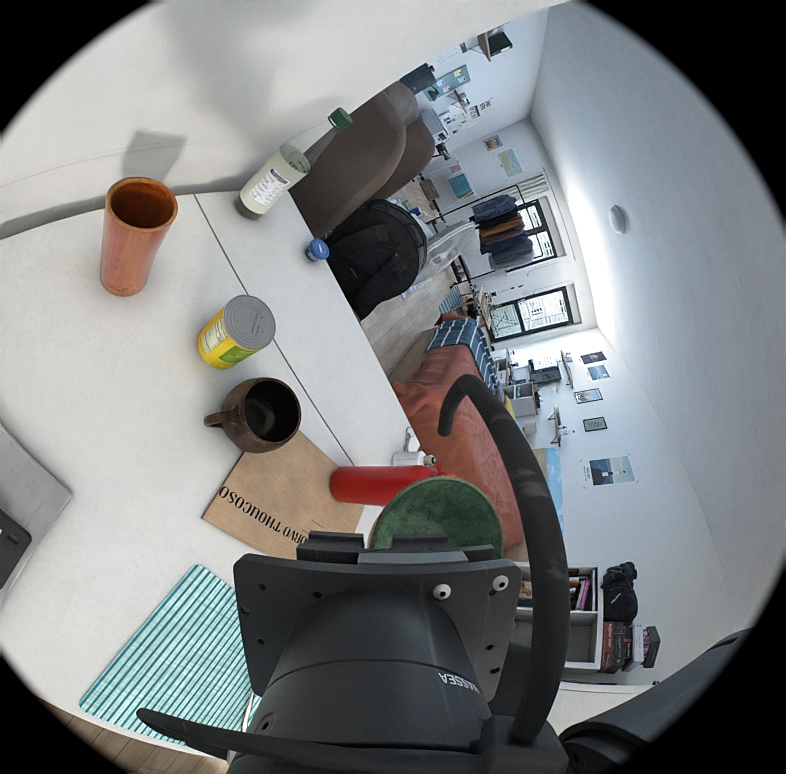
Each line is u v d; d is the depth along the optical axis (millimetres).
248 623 73
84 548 179
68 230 191
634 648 748
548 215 4073
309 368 513
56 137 102
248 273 427
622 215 1889
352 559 91
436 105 2290
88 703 98
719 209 601
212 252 372
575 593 1403
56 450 180
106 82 91
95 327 230
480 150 3833
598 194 2241
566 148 2420
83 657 126
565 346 4736
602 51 637
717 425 1101
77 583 159
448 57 1396
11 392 145
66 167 143
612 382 3222
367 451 609
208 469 328
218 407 357
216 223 380
